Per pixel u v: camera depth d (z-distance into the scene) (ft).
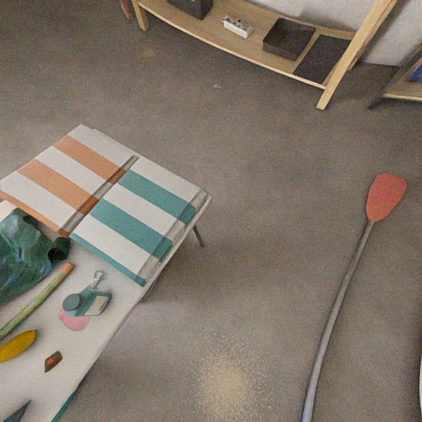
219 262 5.162
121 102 7.151
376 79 7.080
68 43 8.037
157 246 2.628
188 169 6.154
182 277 5.060
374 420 4.223
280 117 6.747
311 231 5.384
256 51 6.947
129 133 6.681
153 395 4.310
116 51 7.983
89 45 8.049
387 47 7.018
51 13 8.400
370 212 5.459
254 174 6.032
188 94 7.214
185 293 4.930
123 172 3.053
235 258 5.187
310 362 4.420
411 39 6.828
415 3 6.526
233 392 4.280
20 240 2.842
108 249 2.595
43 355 2.468
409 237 5.282
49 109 7.052
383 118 6.560
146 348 4.568
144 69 7.678
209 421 4.172
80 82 7.471
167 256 2.800
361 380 4.358
